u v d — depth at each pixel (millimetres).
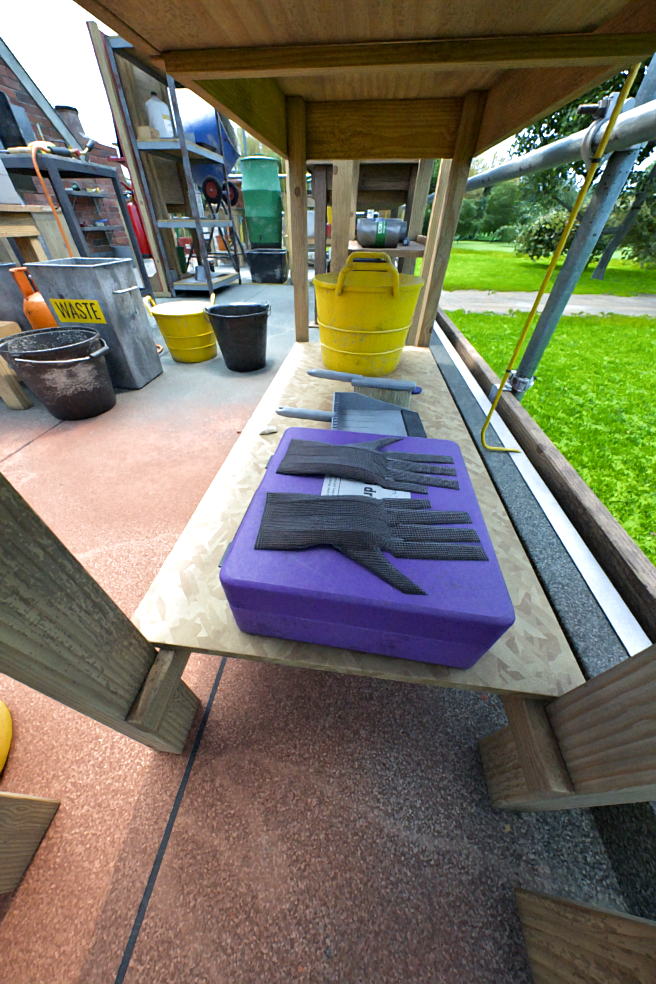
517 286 19276
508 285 19387
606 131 421
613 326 11946
